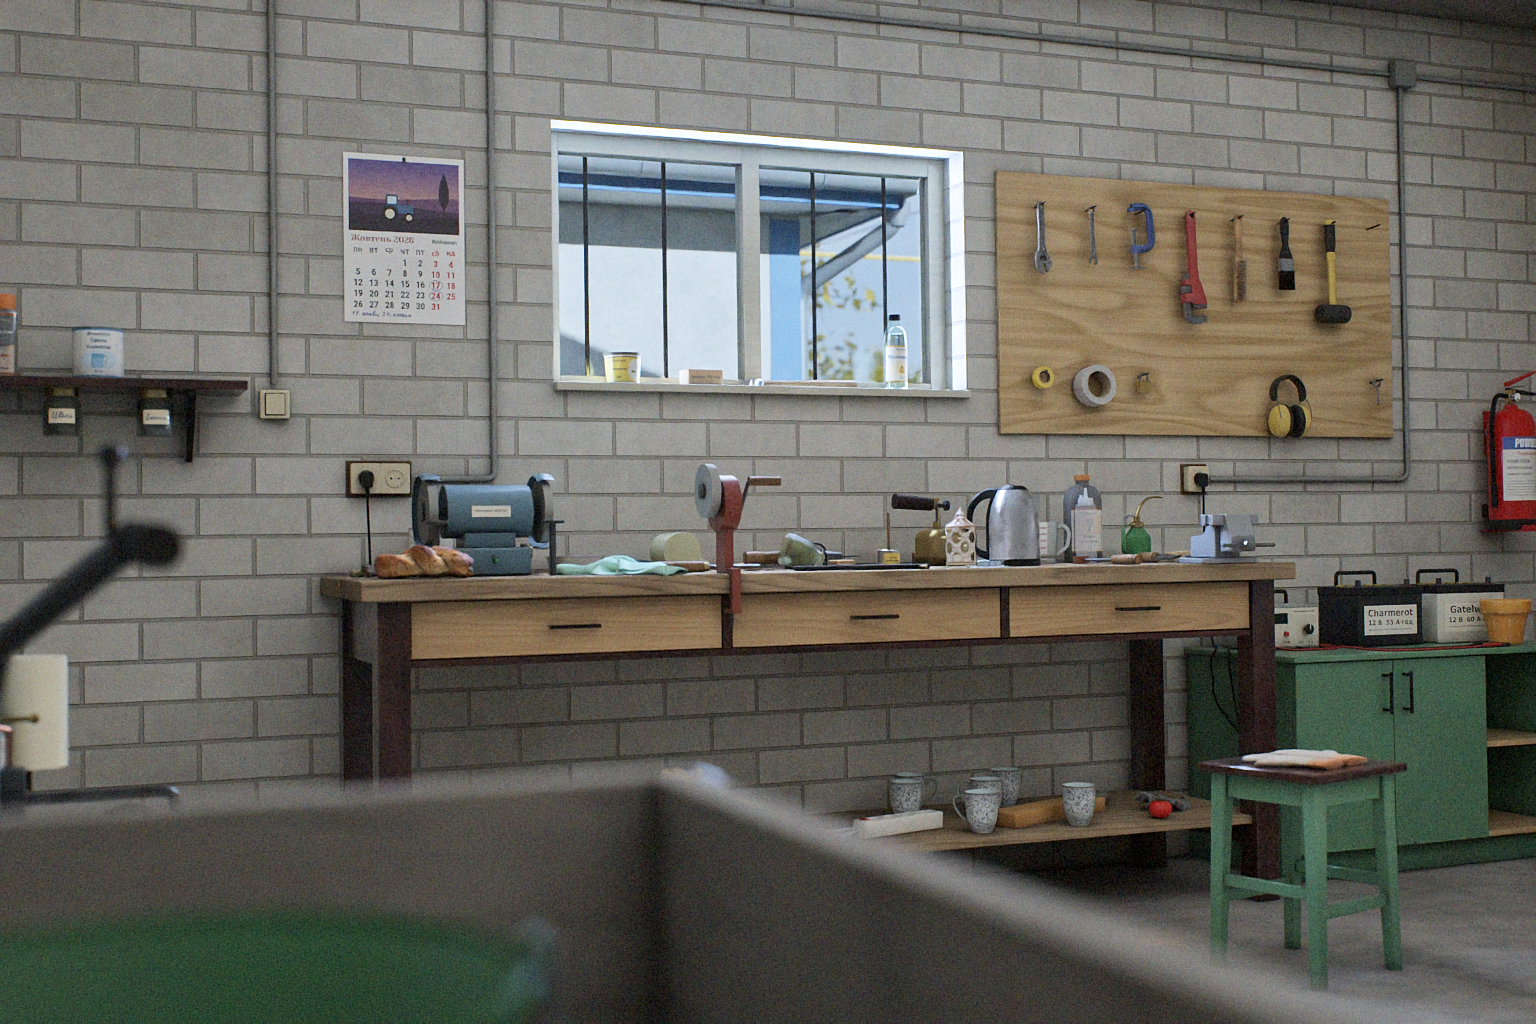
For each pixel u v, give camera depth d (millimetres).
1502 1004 3574
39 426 4123
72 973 774
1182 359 5282
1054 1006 613
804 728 4823
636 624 4000
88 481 4160
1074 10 5189
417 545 3888
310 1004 793
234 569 4278
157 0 4240
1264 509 5403
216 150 4283
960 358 5061
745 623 4098
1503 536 5751
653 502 4676
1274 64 5441
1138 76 5267
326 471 4364
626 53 4675
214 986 794
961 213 5050
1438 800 4985
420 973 773
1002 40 5097
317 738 4342
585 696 4597
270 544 4311
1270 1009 506
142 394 4067
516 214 4555
